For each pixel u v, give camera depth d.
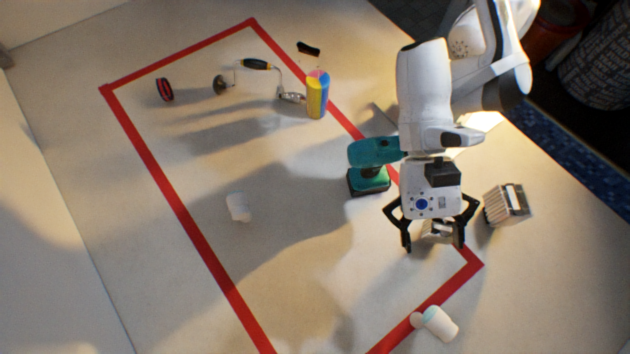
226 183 0.927
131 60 1.109
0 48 1.057
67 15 1.138
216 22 1.199
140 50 1.129
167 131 0.994
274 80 1.092
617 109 1.569
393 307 0.802
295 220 0.888
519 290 0.829
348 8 1.255
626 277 0.852
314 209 0.903
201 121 1.013
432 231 0.817
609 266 0.863
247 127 1.010
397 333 0.777
